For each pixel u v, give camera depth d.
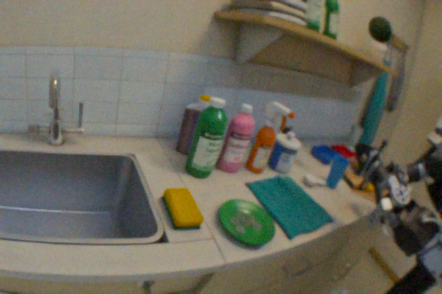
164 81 0.738
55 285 0.440
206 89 0.732
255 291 0.421
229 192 0.527
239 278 0.386
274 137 0.530
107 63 0.735
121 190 0.763
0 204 0.845
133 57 0.719
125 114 0.797
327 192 0.435
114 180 0.759
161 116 0.787
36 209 0.836
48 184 0.787
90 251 0.414
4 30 0.728
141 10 0.665
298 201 0.431
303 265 0.382
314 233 0.332
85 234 0.729
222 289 0.404
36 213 0.820
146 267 0.371
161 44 0.699
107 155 0.724
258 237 0.372
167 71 0.724
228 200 0.478
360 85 0.595
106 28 0.699
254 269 0.373
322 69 0.626
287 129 0.614
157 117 0.790
